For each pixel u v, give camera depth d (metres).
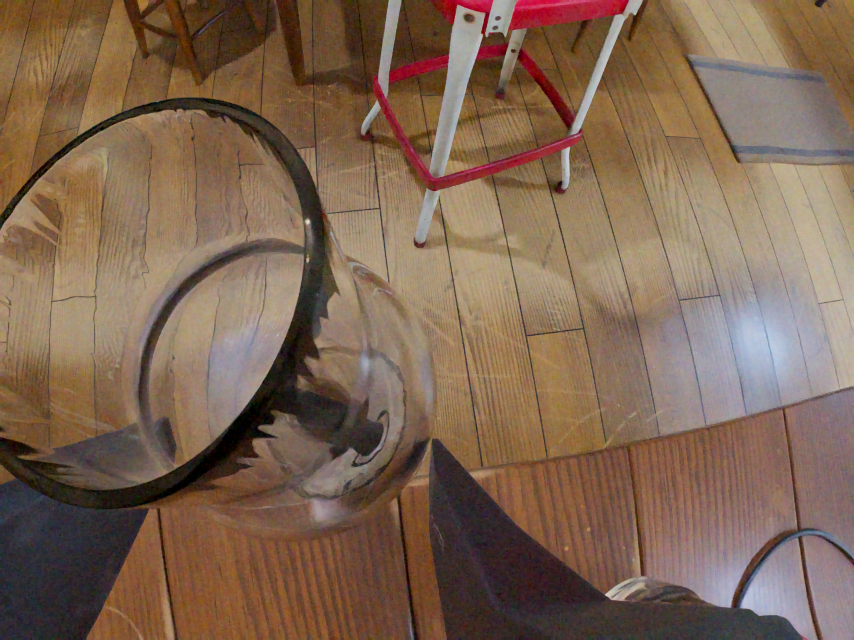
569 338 1.067
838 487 0.279
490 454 0.982
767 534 0.266
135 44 1.205
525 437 0.998
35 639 0.064
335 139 1.153
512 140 1.200
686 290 1.132
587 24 1.217
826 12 1.624
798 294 1.173
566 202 1.163
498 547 0.070
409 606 0.241
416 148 1.165
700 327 1.108
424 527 0.254
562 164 1.061
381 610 0.239
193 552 0.237
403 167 1.147
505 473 0.266
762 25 1.533
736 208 1.226
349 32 1.263
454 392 1.011
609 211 1.169
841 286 1.205
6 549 0.059
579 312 1.086
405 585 0.244
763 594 0.254
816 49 1.539
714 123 1.313
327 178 1.121
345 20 1.277
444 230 1.110
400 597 0.242
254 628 0.228
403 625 0.237
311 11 1.280
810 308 1.166
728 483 0.274
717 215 1.209
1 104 1.112
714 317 1.120
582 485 0.267
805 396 1.088
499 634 0.054
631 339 1.081
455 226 1.115
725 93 1.355
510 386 1.025
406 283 1.067
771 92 1.402
